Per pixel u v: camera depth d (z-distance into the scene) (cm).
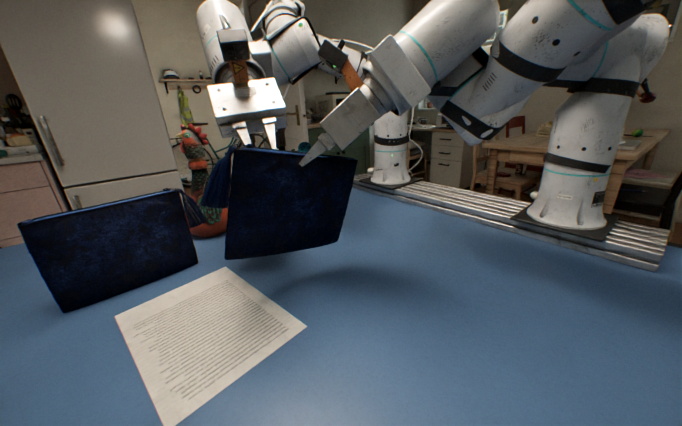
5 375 40.4
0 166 145.5
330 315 48.4
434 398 34.1
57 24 144.9
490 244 68.6
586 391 33.9
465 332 43.4
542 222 67.7
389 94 41.1
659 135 195.6
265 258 68.0
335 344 42.5
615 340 40.6
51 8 142.4
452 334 43.2
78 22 149.2
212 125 465.1
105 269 54.0
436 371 37.5
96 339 46.1
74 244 50.4
